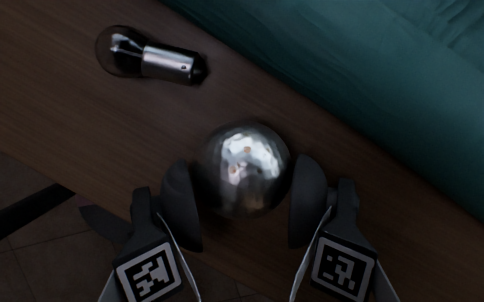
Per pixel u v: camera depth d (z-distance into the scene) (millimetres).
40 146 172
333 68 124
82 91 164
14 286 1085
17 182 1007
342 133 160
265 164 126
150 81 161
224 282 1032
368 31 124
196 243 128
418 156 135
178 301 1057
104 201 176
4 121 170
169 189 129
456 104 125
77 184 175
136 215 120
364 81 123
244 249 176
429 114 124
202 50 157
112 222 838
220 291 1040
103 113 166
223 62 157
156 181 171
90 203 830
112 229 842
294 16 120
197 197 172
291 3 120
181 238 129
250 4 120
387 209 167
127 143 168
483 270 170
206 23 134
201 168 131
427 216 166
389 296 96
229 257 178
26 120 169
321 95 134
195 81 160
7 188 1014
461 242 168
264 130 135
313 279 116
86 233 1028
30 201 613
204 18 132
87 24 157
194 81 160
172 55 141
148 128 166
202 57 157
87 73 162
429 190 163
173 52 142
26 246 1051
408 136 130
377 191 165
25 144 172
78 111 166
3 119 170
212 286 1038
